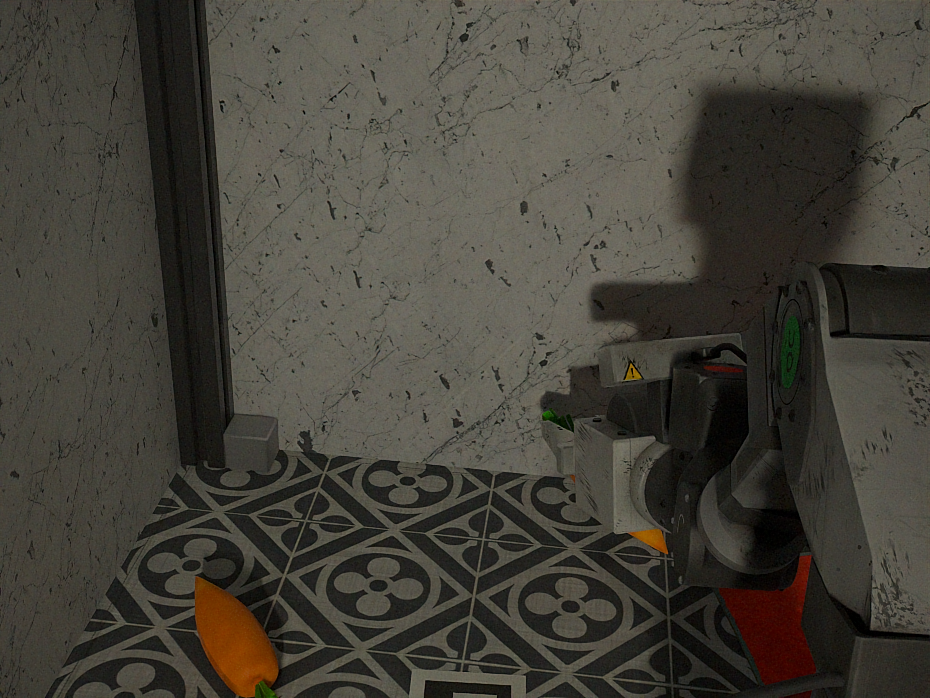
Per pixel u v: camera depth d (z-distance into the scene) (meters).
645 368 0.719
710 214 0.902
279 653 0.835
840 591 0.344
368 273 0.961
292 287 0.976
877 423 0.334
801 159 0.873
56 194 0.738
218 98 0.903
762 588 0.612
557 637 0.860
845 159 0.869
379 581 0.906
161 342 0.953
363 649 0.841
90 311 0.806
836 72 0.839
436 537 0.956
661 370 0.721
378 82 0.882
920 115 0.847
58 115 0.731
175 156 0.897
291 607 0.877
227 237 0.960
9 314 0.690
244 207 0.945
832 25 0.824
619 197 0.904
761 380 0.412
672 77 0.854
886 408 0.334
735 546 0.571
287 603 0.881
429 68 0.872
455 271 0.951
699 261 0.922
